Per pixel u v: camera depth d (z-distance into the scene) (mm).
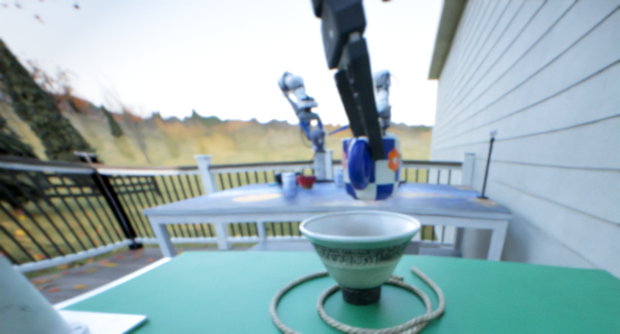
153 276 638
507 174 1595
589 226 841
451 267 662
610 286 591
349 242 378
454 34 4291
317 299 524
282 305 506
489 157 1425
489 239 1952
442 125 5152
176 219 1398
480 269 656
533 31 1370
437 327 445
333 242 384
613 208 740
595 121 848
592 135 852
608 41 846
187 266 689
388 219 521
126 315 464
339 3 268
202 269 668
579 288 579
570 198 944
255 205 1344
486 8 2381
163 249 1512
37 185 2544
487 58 2180
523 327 446
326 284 579
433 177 6744
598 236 796
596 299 536
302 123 1542
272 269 654
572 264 926
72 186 10685
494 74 1944
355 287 469
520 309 496
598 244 794
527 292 556
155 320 466
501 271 649
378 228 528
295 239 3132
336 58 337
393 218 516
